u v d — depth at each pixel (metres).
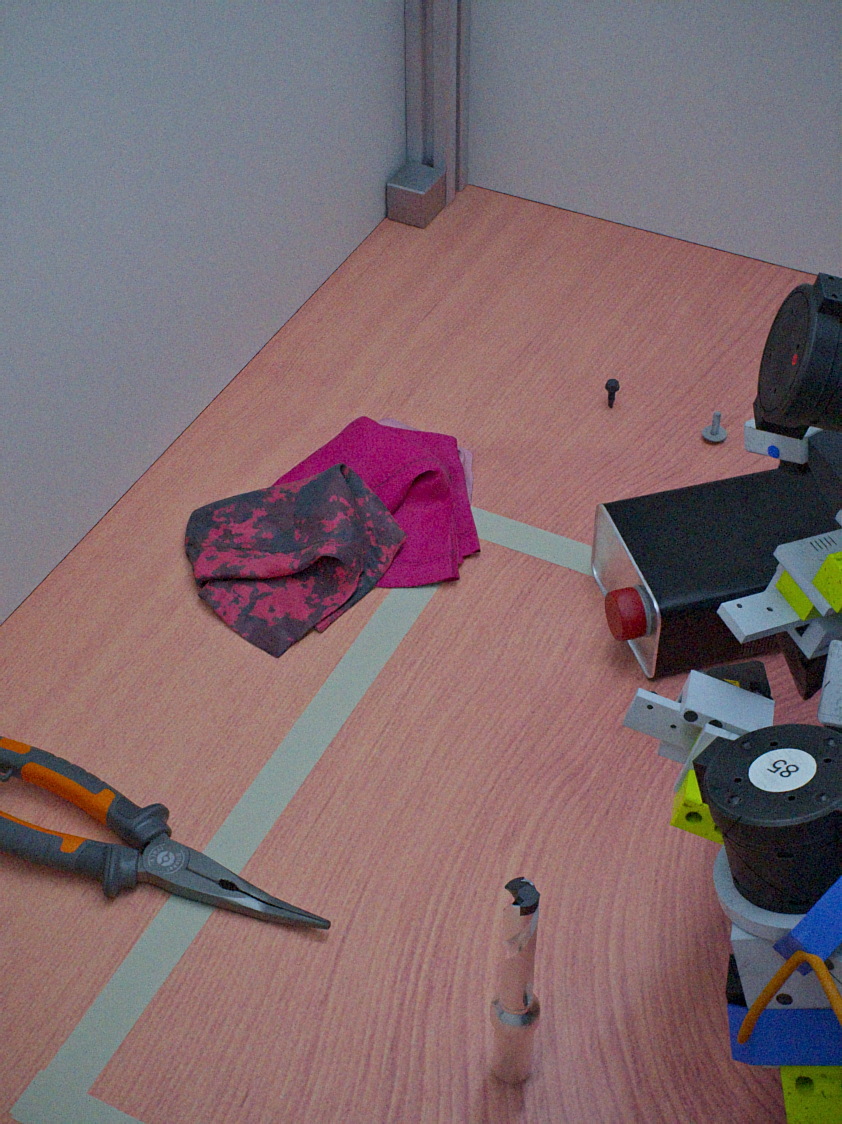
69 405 1.109
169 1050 0.896
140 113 1.077
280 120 1.241
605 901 0.959
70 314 1.077
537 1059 0.890
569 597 1.131
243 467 1.229
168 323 1.189
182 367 1.226
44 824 1.002
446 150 1.432
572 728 1.050
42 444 1.095
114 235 1.094
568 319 1.352
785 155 1.335
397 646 1.101
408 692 1.073
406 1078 0.883
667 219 1.423
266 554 1.133
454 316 1.357
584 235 1.436
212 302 1.236
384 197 1.444
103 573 1.152
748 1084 0.878
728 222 1.397
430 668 1.087
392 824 0.999
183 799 1.014
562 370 1.305
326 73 1.282
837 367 0.724
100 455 1.163
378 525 1.139
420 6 1.356
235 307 1.269
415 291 1.381
